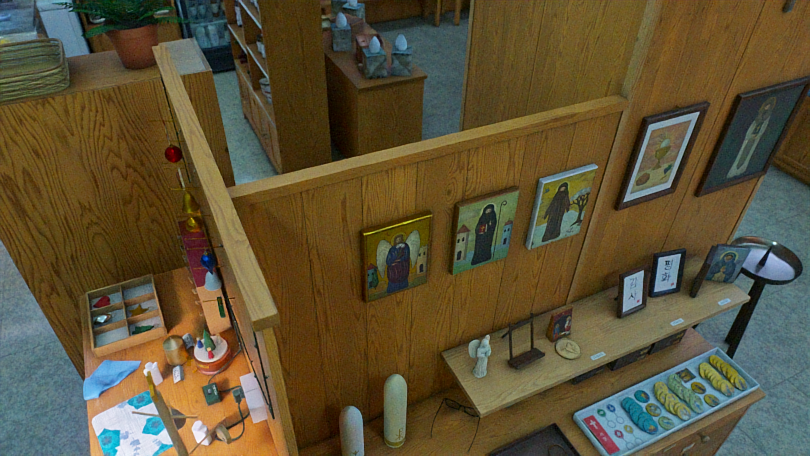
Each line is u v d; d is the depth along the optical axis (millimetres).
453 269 1707
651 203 1999
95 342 1990
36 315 3158
